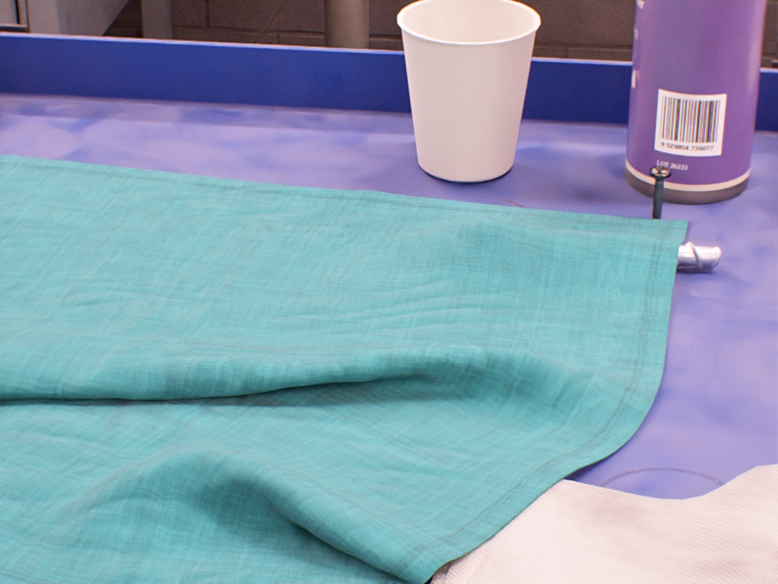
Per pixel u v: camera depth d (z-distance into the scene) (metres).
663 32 0.951
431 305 0.877
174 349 0.818
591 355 0.843
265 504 0.720
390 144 1.056
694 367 0.838
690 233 0.957
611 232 0.928
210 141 1.060
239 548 0.713
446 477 0.750
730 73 0.956
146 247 0.929
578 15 3.312
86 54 1.099
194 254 0.923
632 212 0.979
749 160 0.997
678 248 0.910
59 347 0.817
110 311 0.872
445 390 0.807
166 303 0.879
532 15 0.996
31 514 0.730
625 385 0.811
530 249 0.907
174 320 0.864
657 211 0.966
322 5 3.364
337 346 0.842
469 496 0.736
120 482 0.721
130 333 0.848
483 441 0.778
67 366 0.803
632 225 0.960
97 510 0.716
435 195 0.997
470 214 0.969
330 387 0.811
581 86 1.070
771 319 0.877
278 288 0.892
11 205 0.980
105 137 1.064
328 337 0.850
